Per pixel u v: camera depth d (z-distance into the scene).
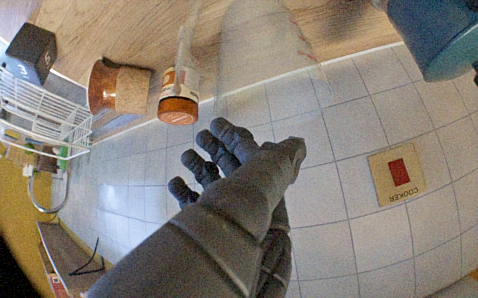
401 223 0.181
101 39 0.175
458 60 0.072
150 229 0.315
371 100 0.270
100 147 0.536
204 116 0.382
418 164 0.195
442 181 0.177
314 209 0.237
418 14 0.088
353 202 0.221
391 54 0.285
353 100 0.282
